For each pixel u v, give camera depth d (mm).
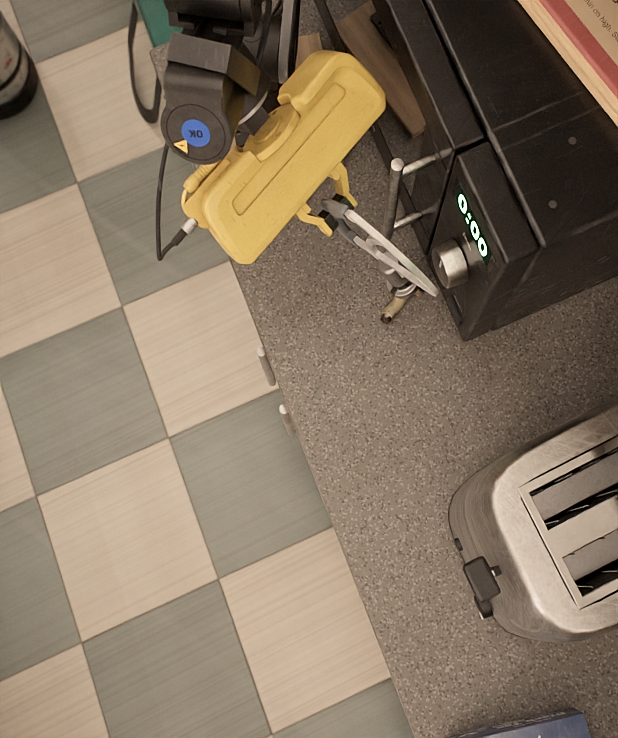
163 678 1771
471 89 738
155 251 1969
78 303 1949
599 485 802
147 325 1932
